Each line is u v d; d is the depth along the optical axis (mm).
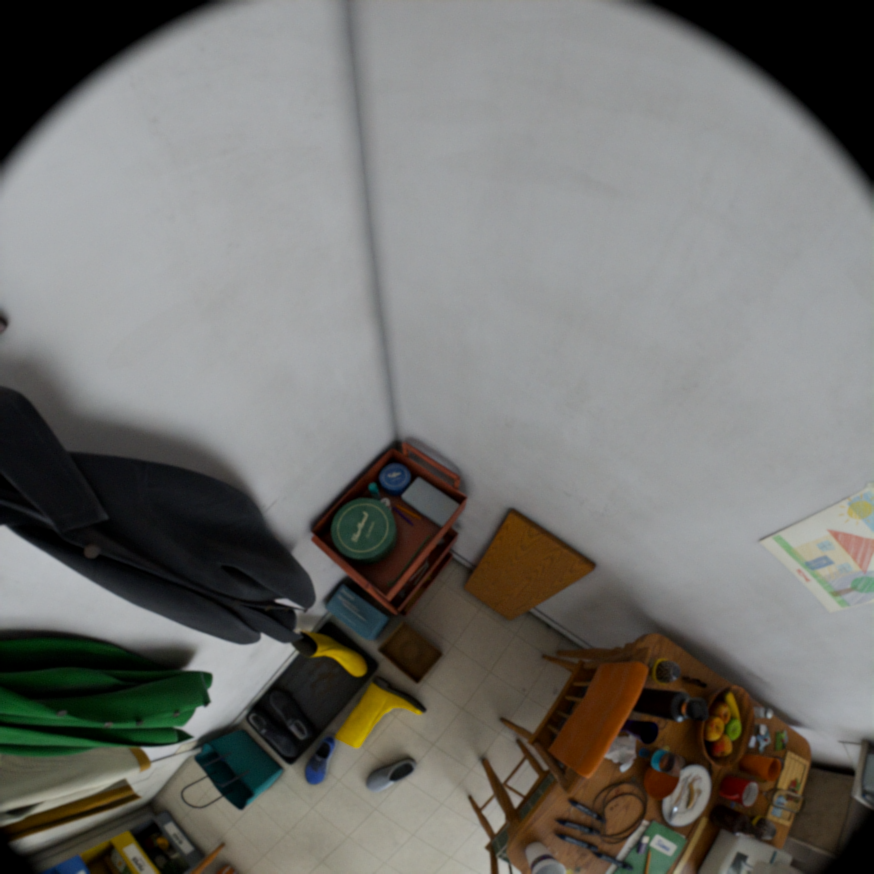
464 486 972
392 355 698
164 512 356
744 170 109
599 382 418
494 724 1225
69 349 190
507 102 176
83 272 160
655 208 193
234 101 147
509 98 172
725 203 143
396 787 1079
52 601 272
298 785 1054
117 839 526
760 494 322
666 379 336
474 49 134
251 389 465
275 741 1096
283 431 589
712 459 358
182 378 345
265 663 1113
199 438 426
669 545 544
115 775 366
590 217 245
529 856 438
